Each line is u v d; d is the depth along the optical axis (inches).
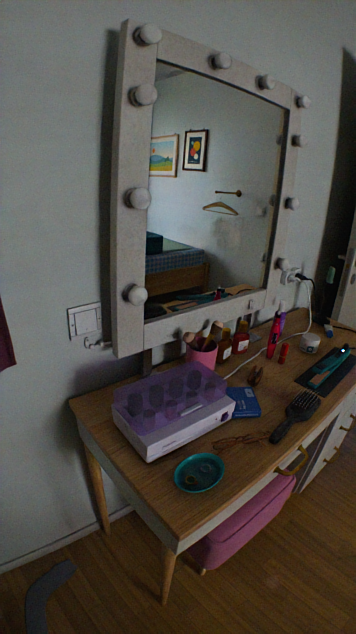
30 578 32.88
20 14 14.46
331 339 45.46
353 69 42.99
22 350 25.70
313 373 36.65
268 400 31.93
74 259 25.99
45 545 36.71
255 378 35.23
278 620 29.57
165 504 20.30
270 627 28.70
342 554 38.36
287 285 51.49
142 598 32.91
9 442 27.76
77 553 38.28
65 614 28.98
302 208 46.27
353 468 55.51
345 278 51.70
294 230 46.89
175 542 20.04
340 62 39.71
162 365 36.89
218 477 22.17
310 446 42.66
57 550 38.13
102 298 29.34
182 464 23.05
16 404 27.01
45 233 23.43
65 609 29.68
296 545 40.99
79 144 22.20
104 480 39.65
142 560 38.62
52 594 31.37
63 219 23.97
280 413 30.07
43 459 31.40
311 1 30.22
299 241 49.09
